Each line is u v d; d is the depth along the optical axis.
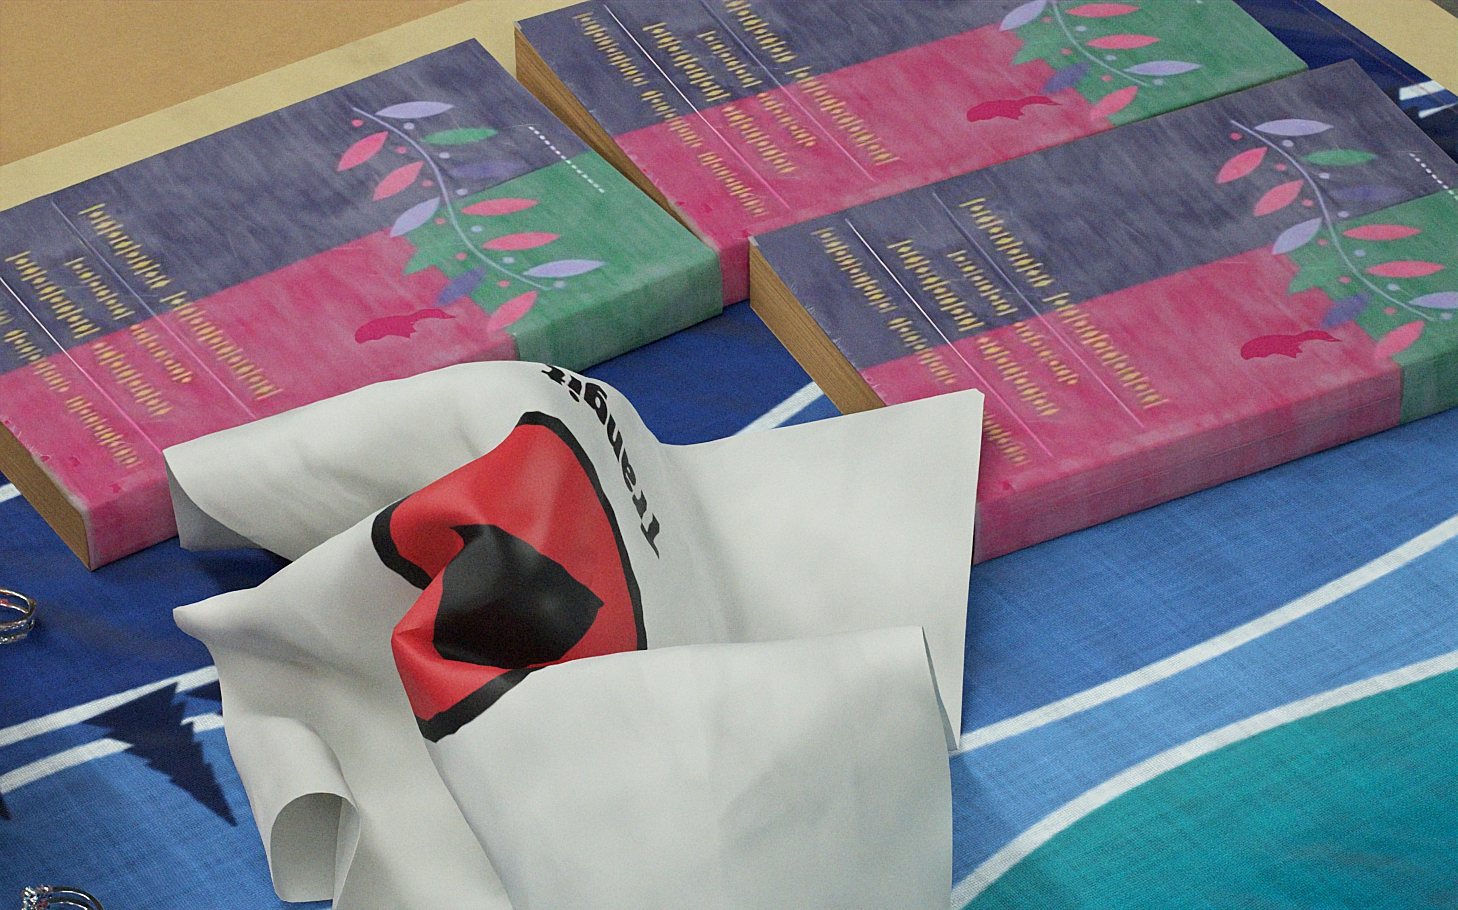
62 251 1.309
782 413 1.282
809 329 1.285
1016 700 1.179
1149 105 1.370
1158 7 1.416
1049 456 1.228
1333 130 1.355
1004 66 1.389
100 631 1.205
